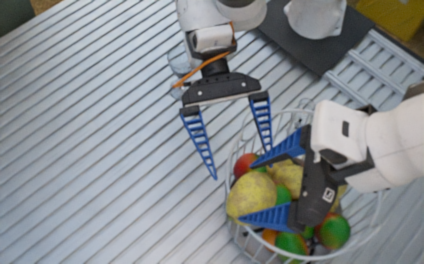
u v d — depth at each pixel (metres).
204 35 0.755
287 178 0.930
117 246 0.970
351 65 1.277
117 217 1.023
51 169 1.088
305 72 1.278
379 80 1.241
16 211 1.020
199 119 0.756
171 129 1.156
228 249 0.963
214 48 0.792
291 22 1.336
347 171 0.479
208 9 0.837
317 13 1.242
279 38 1.310
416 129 0.430
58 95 1.225
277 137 1.136
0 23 1.521
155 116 1.186
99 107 1.200
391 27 2.309
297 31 1.320
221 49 0.788
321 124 0.491
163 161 1.112
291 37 1.312
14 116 1.184
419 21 2.153
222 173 1.077
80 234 0.987
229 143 1.128
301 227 0.545
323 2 1.206
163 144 1.142
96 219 1.009
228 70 0.799
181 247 0.967
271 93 1.221
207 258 0.951
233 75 0.796
